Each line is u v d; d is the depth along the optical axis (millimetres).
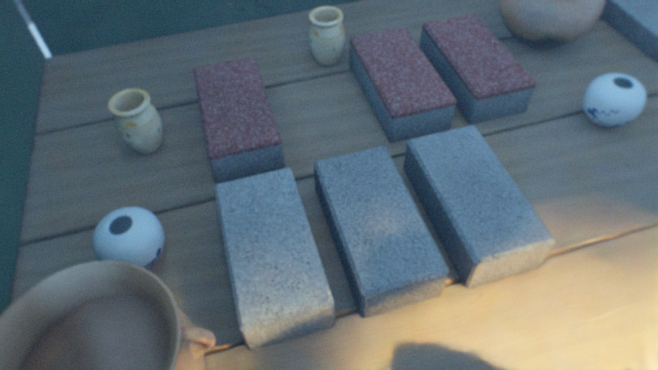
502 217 557
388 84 713
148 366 506
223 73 741
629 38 861
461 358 515
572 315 542
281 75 829
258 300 499
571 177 669
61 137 747
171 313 399
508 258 533
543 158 692
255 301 499
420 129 714
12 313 402
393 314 549
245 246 541
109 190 677
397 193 583
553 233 612
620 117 683
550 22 763
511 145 710
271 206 576
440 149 627
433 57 805
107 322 497
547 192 653
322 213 641
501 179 593
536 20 770
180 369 407
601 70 814
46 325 431
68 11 837
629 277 570
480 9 943
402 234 546
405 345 526
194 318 552
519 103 734
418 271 515
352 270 524
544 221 623
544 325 536
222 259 601
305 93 797
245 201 582
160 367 503
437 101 687
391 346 525
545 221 623
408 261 523
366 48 771
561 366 507
